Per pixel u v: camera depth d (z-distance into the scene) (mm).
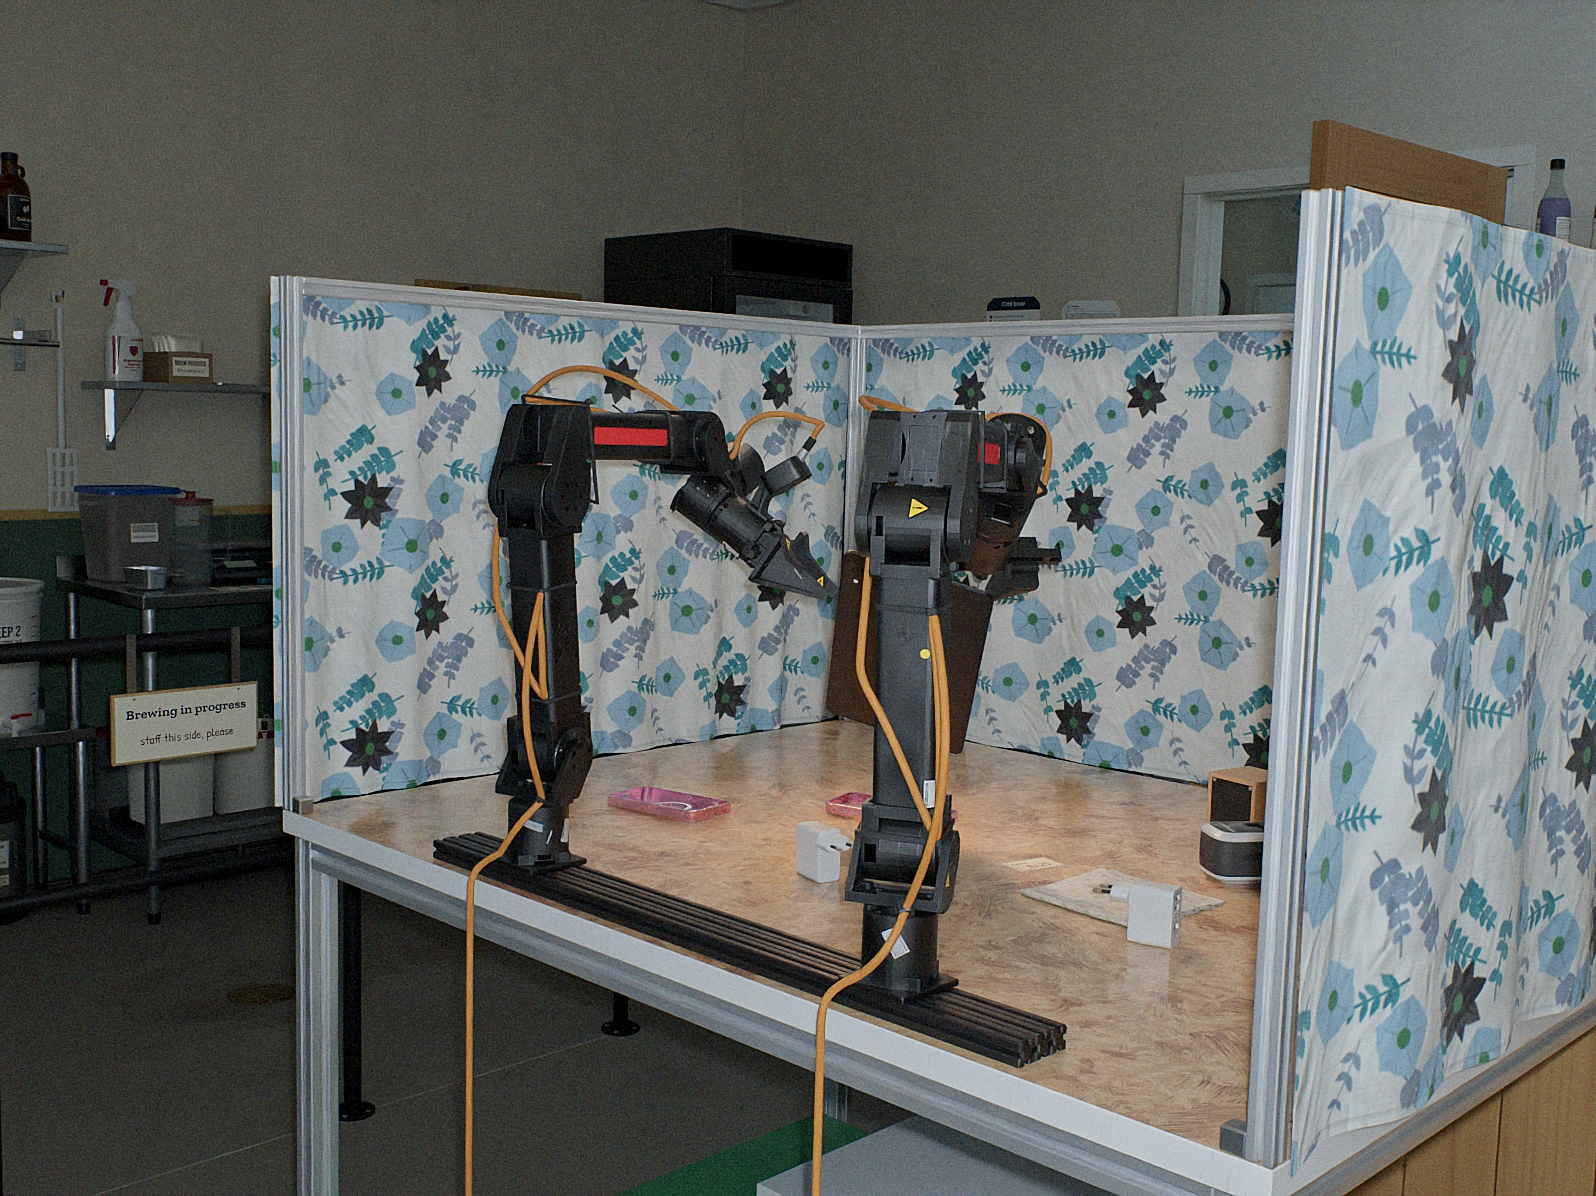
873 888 1355
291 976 3932
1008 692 2443
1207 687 2219
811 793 2115
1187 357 2208
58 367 4478
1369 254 1025
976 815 2019
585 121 5689
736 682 2496
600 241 5783
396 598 2054
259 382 4935
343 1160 2977
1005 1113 1233
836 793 2119
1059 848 1872
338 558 2000
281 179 4923
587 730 1685
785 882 1704
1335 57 4554
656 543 2353
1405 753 1114
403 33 5163
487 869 1692
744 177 6215
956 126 5494
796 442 2543
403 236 5231
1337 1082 1120
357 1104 3169
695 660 2419
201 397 4812
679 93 5971
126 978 3888
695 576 2406
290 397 1894
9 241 4141
